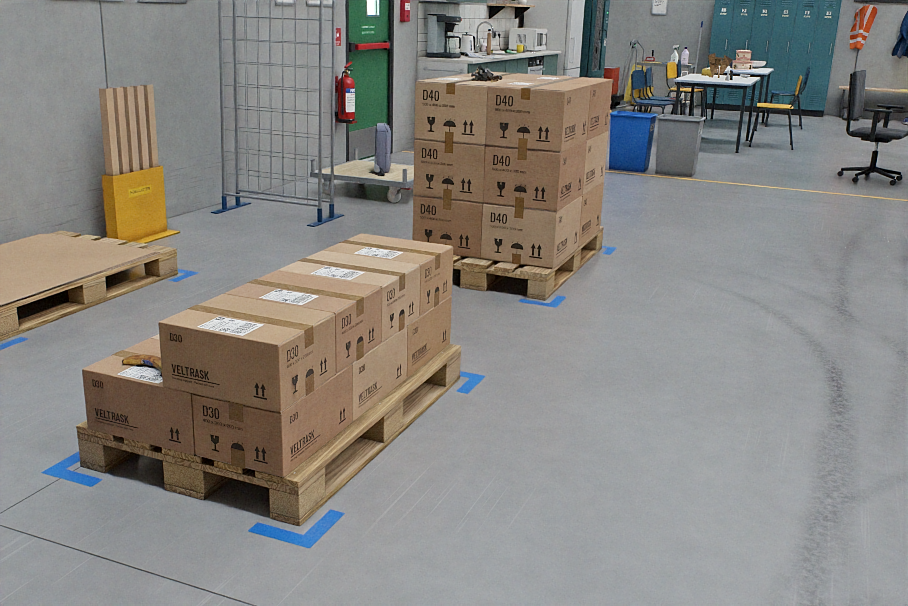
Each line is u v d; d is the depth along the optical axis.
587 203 5.161
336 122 7.970
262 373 2.461
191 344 2.531
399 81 8.991
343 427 2.835
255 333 2.489
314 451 2.682
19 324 3.995
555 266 4.720
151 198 5.558
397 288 3.057
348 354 2.794
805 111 13.881
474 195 4.734
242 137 6.730
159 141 5.904
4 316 3.854
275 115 7.084
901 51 13.457
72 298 4.295
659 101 10.385
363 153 8.579
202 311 2.649
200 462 2.646
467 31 10.386
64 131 5.161
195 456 2.647
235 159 6.429
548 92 4.433
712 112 13.013
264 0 6.730
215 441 2.597
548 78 5.150
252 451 2.554
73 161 5.255
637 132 8.384
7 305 3.861
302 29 7.255
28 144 4.942
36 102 4.950
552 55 11.618
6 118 4.786
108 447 2.813
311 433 2.648
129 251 4.693
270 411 2.492
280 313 2.656
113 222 5.325
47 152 5.071
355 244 3.444
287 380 2.480
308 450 2.647
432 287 3.341
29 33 4.841
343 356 2.766
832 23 13.367
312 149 7.667
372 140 8.708
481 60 9.256
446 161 4.742
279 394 2.459
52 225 5.182
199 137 6.272
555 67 11.818
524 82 4.820
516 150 4.578
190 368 2.556
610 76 13.916
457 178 4.745
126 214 5.378
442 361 3.414
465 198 4.758
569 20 11.728
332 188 6.183
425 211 4.869
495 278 4.915
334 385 2.737
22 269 4.327
